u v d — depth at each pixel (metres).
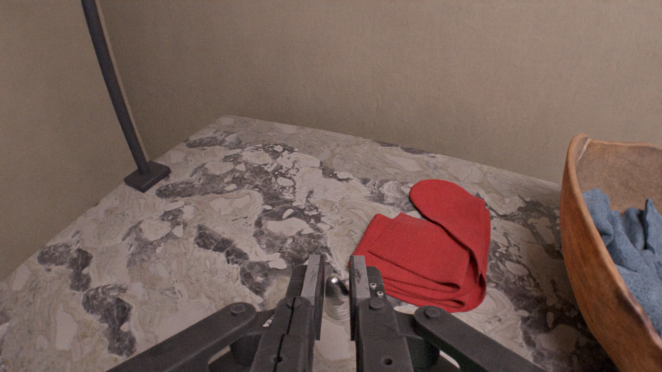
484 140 0.493
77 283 0.253
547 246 0.288
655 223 0.239
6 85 0.465
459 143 0.517
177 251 0.299
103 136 0.782
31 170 0.575
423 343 0.085
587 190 0.286
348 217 0.340
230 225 0.332
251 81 0.613
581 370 0.175
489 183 0.386
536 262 0.272
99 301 0.239
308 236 0.318
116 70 0.763
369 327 0.085
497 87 0.430
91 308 0.231
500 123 0.463
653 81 0.300
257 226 0.331
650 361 0.106
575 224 0.182
